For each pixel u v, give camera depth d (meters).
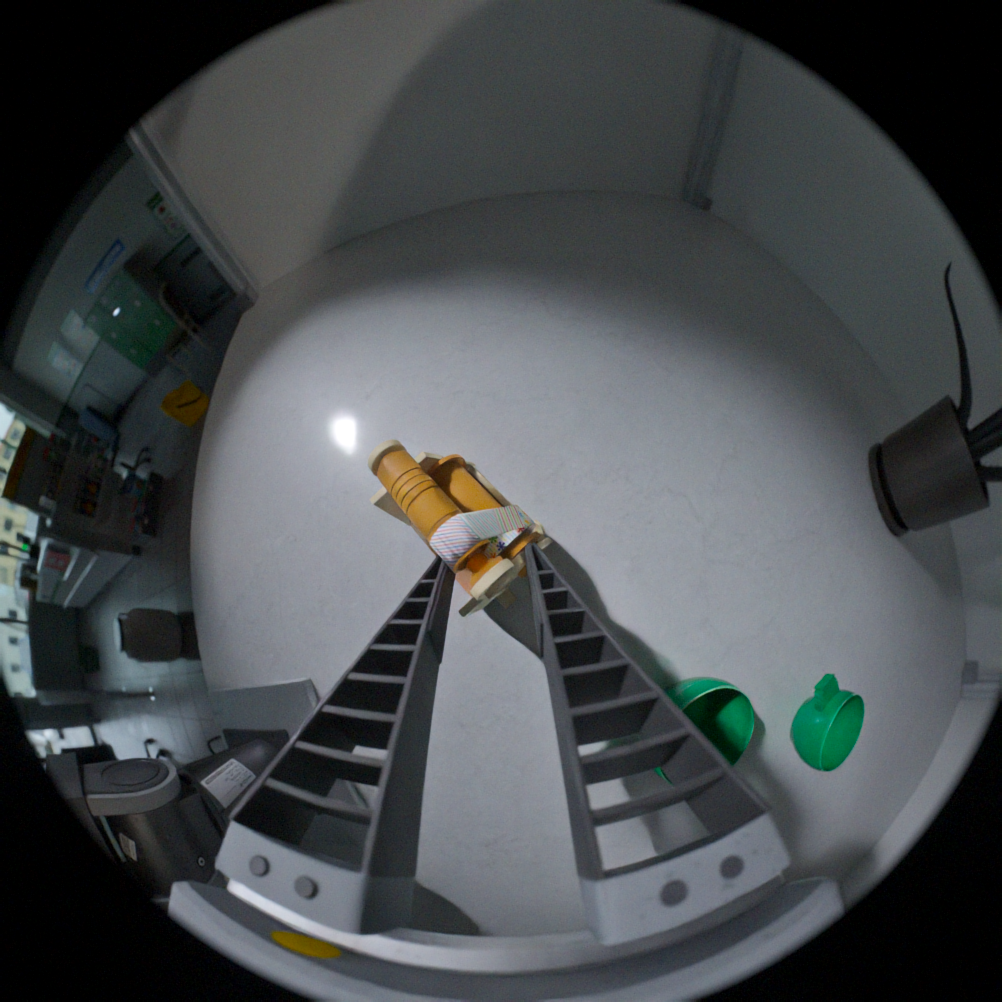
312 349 0.265
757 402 0.206
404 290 0.283
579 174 0.364
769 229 0.292
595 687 0.065
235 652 0.168
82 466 0.612
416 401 0.224
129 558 1.031
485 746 0.145
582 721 0.052
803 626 0.144
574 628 0.086
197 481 0.228
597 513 0.186
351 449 0.216
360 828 0.115
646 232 0.319
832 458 0.183
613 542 0.180
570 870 0.103
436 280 0.283
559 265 0.279
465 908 0.088
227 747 0.131
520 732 0.148
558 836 0.117
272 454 0.224
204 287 1.832
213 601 0.183
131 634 0.618
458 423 0.214
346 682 0.061
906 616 0.114
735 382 0.214
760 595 0.158
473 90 0.160
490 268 0.284
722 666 0.147
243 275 0.302
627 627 0.163
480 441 0.208
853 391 0.208
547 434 0.206
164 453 1.432
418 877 0.103
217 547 0.200
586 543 0.181
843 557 0.154
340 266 0.337
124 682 0.809
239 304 0.326
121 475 1.003
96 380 1.320
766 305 0.257
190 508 1.211
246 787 0.082
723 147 0.216
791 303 0.264
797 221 0.217
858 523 0.160
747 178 0.239
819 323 0.252
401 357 0.243
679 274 0.273
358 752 0.145
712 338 0.232
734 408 0.205
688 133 0.226
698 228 0.341
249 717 0.143
